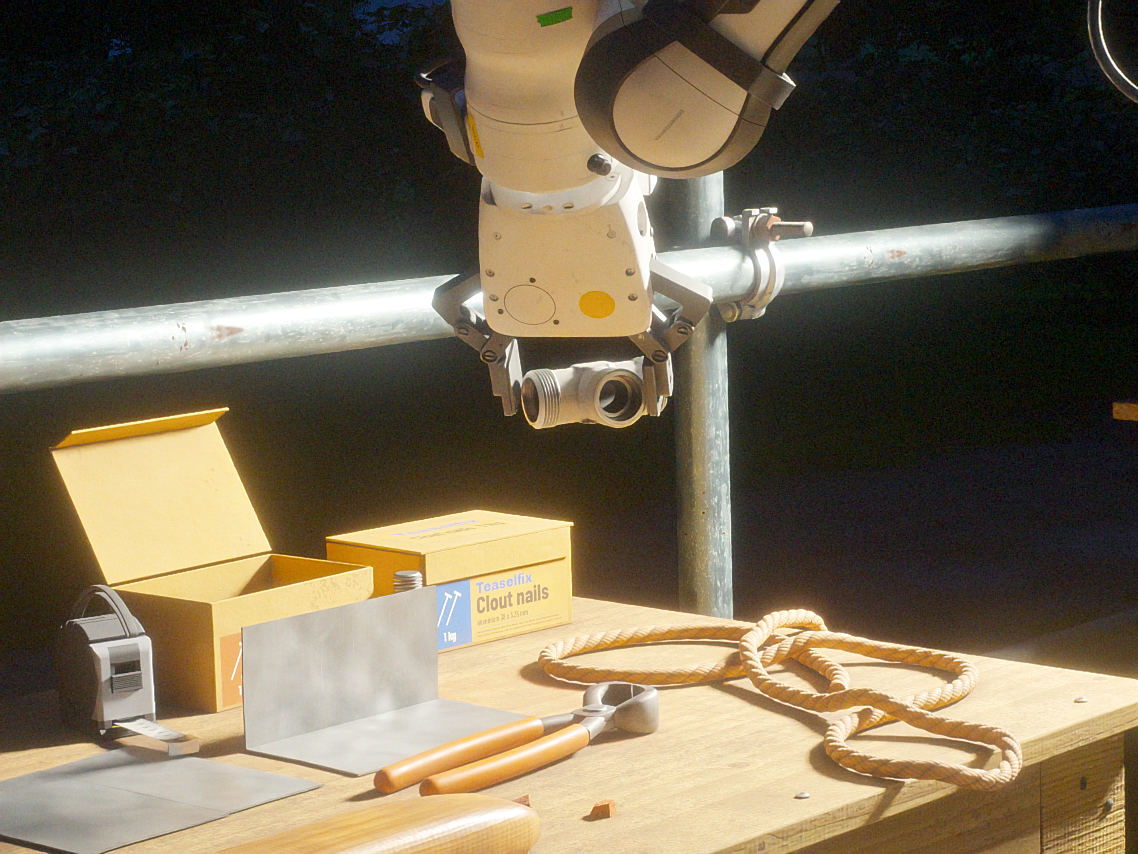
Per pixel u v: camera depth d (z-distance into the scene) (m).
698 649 1.908
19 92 40.617
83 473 1.844
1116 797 1.739
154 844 1.461
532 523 2.002
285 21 35.535
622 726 1.660
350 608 1.710
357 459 27.197
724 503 2.449
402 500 23.989
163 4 30.873
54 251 39.239
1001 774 1.552
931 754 1.600
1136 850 12.554
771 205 40.952
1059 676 1.792
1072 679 1.782
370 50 41.348
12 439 29.911
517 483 24.552
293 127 38.233
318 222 41.847
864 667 1.836
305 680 1.686
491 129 1.515
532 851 1.426
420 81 1.552
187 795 1.551
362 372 36.856
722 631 1.924
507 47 1.472
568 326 1.614
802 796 1.512
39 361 1.825
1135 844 12.930
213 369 37.305
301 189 39.467
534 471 25.346
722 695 1.766
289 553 21.101
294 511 23.608
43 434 30.202
